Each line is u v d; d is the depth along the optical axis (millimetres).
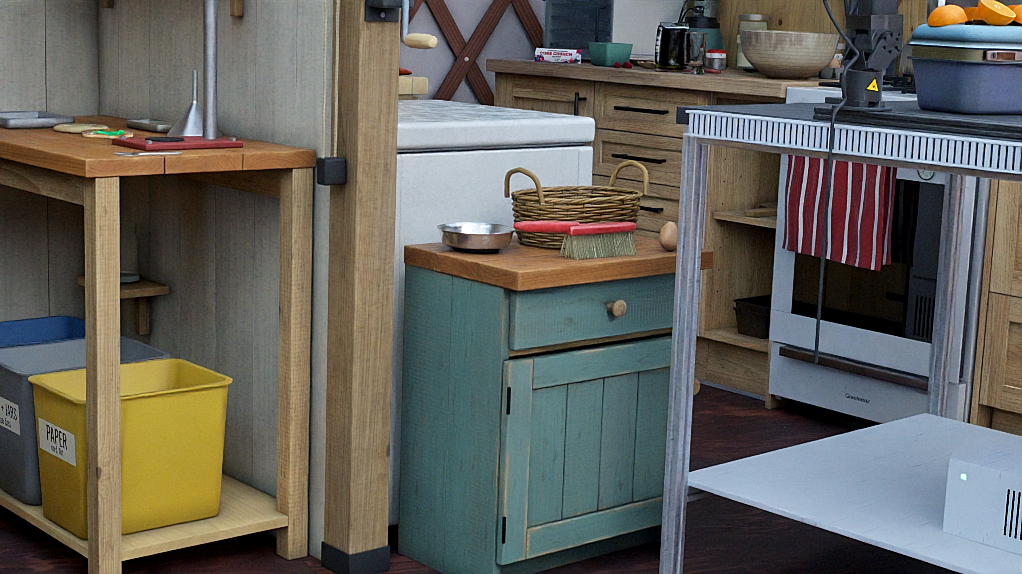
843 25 4922
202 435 3078
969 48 2920
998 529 2688
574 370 3042
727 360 4705
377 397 3059
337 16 2919
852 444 3308
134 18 3564
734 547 3350
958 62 2936
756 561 3270
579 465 3100
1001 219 3927
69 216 3722
